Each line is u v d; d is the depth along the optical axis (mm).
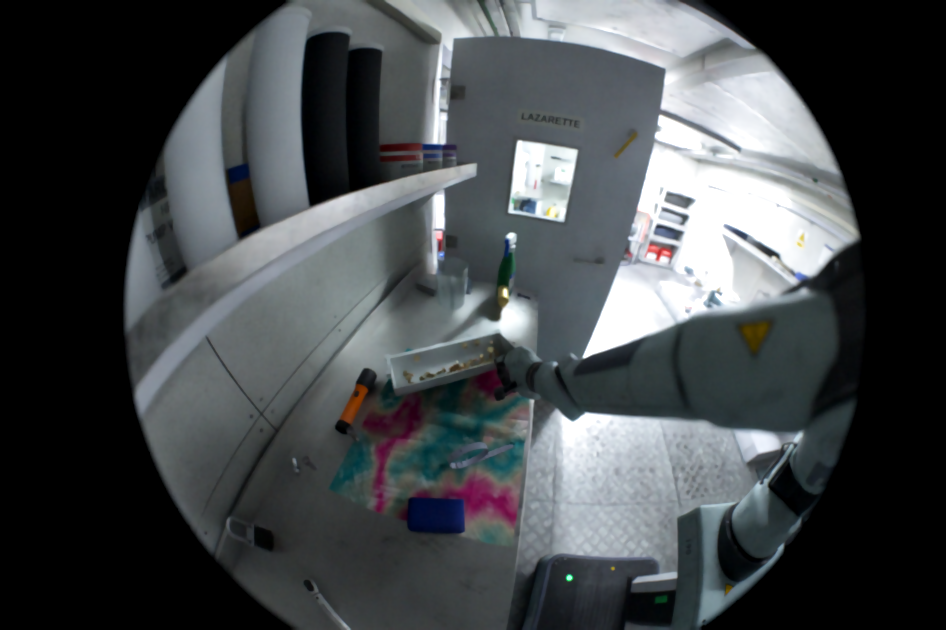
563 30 764
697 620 108
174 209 82
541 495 1162
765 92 445
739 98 682
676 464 1277
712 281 2980
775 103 460
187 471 147
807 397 56
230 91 140
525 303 977
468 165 696
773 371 75
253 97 111
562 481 1231
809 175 862
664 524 964
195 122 61
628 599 521
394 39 432
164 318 69
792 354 67
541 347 1465
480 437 521
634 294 3131
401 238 863
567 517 1060
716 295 2123
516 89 760
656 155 3333
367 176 340
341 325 607
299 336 456
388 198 333
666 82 921
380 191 308
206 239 117
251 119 124
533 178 3198
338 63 178
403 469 439
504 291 908
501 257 1194
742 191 2244
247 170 193
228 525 157
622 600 530
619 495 1148
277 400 395
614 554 870
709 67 522
